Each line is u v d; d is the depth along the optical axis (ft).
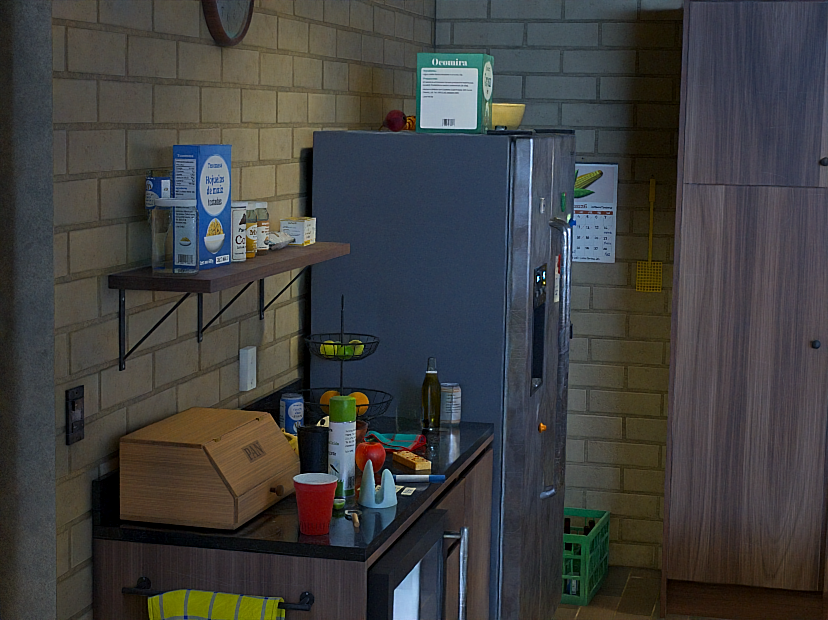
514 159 15.295
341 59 17.066
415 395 15.757
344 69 17.165
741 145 18.438
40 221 10.638
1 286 10.760
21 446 10.863
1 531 10.973
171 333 12.736
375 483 12.894
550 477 17.364
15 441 10.869
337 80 16.922
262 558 11.145
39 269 10.680
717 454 18.913
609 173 20.874
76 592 11.254
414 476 12.936
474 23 21.087
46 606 10.958
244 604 10.950
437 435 14.880
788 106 18.264
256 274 12.272
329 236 15.777
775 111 18.304
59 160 10.664
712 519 19.015
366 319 15.786
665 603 19.262
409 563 11.637
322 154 15.698
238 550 11.181
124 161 11.704
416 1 20.165
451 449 14.267
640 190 20.826
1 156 10.650
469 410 15.645
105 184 11.392
